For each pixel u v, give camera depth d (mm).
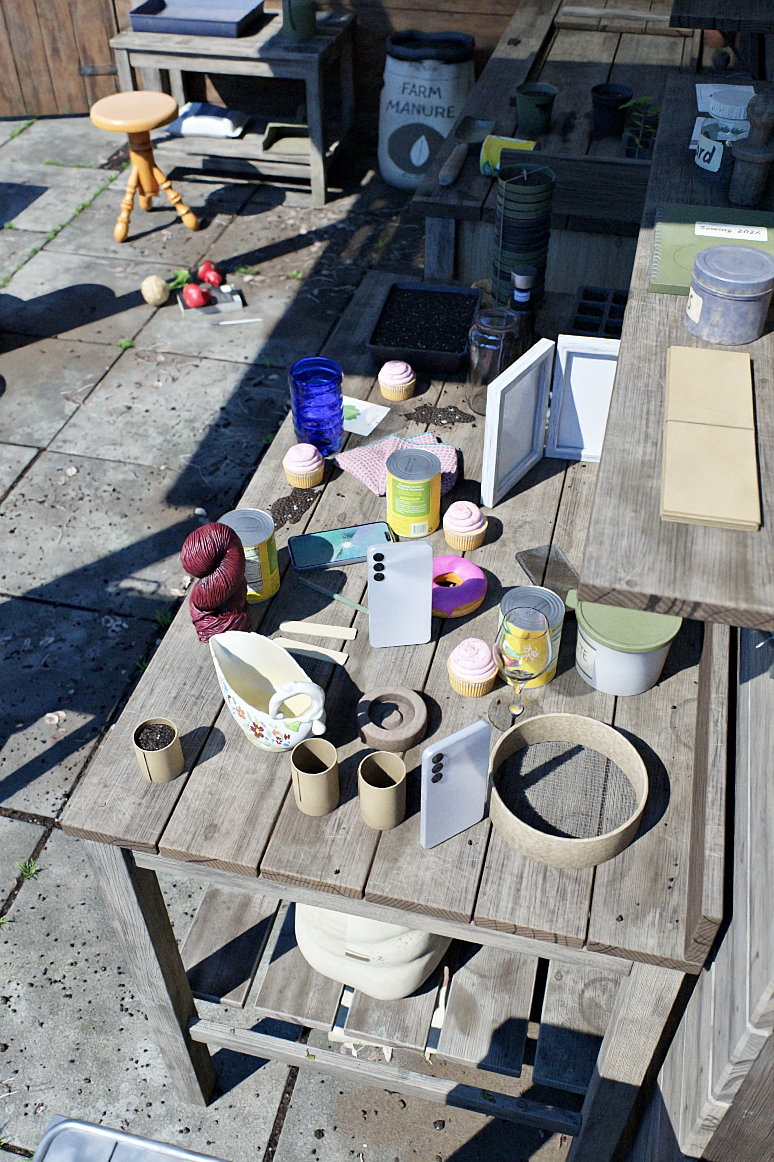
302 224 4042
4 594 2584
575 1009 1507
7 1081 1734
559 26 2858
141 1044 1777
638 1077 1246
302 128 4266
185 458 2973
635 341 1066
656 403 985
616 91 2303
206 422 3099
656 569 820
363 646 1339
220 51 3857
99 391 3222
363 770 1127
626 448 934
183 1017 1501
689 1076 1075
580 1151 1442
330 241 3946
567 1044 1471
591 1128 1380
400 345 1789
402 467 1443
